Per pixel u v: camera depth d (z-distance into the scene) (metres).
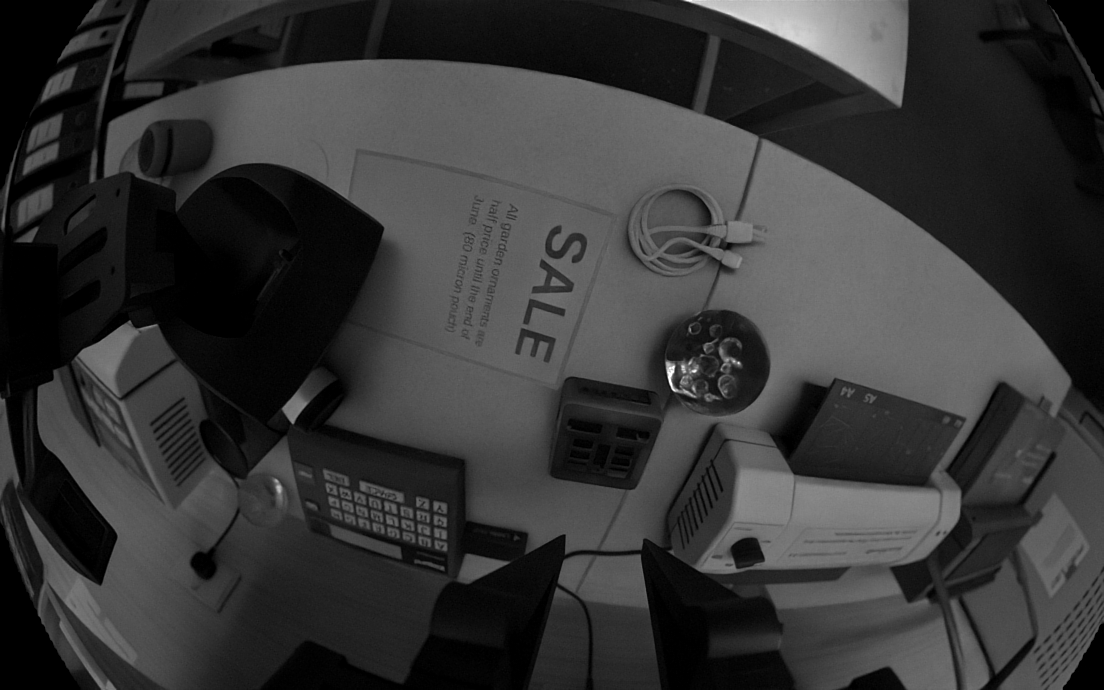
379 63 0.207
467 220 0.262
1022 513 0.299
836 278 0.262
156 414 0.219
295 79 0.207
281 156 0.237
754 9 0.181
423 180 0.249
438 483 0.335
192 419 0.275
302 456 0.336
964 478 0.312
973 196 0.876
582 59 0.884
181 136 0.178
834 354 0.292
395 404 0.340
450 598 0.077
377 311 0.297
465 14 0.818
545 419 0.336
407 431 0.354
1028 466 0.285
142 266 0.060
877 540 0.274
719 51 0.836
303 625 0.332
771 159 0.228
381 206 0.258
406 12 0.803
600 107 0.223
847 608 0.517
